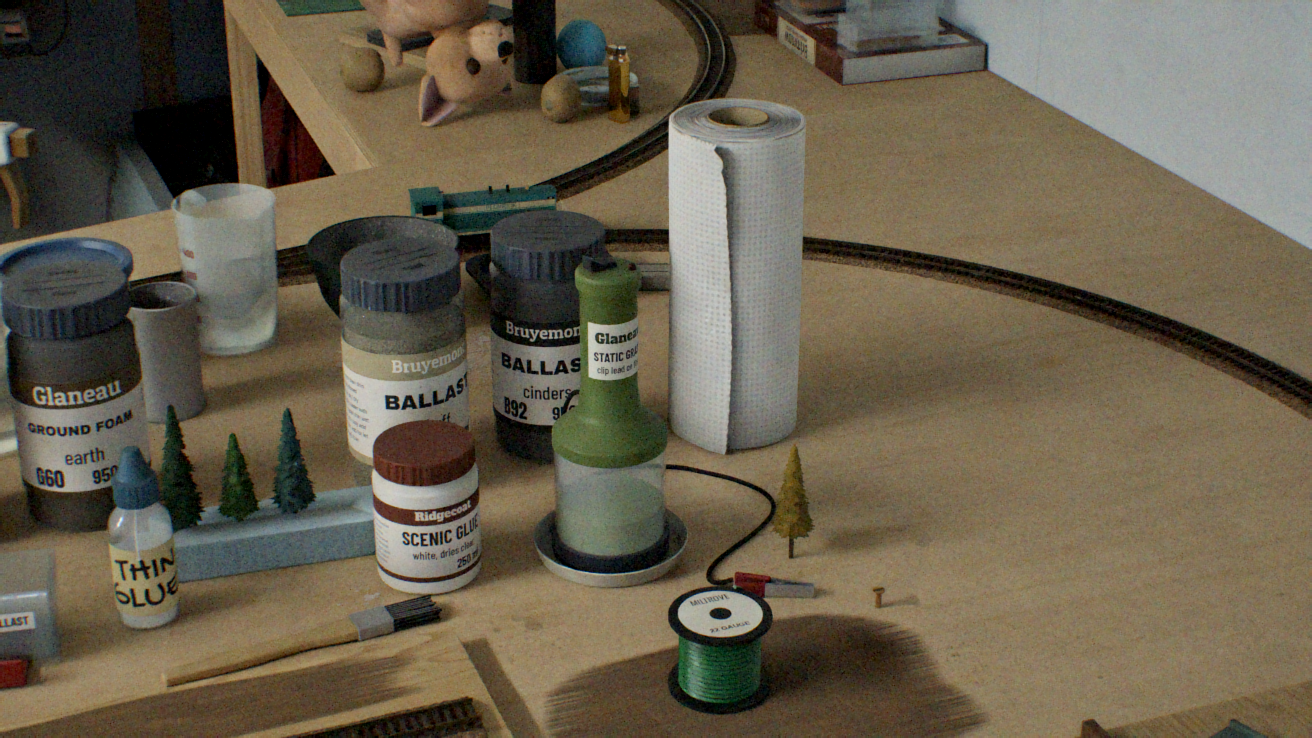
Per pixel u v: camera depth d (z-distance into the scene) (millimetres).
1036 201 1938
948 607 1259
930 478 1417
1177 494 1397
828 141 2102
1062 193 1959
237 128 3157
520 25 2260
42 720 1122
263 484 1404
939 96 2250
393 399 1346
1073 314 1686
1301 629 1238
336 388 1547
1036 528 1352
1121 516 1368
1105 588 1281
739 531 1346
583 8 2593
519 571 1297
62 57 3857
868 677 1187
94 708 1133
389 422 1353
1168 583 1287
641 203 1927
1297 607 1261
